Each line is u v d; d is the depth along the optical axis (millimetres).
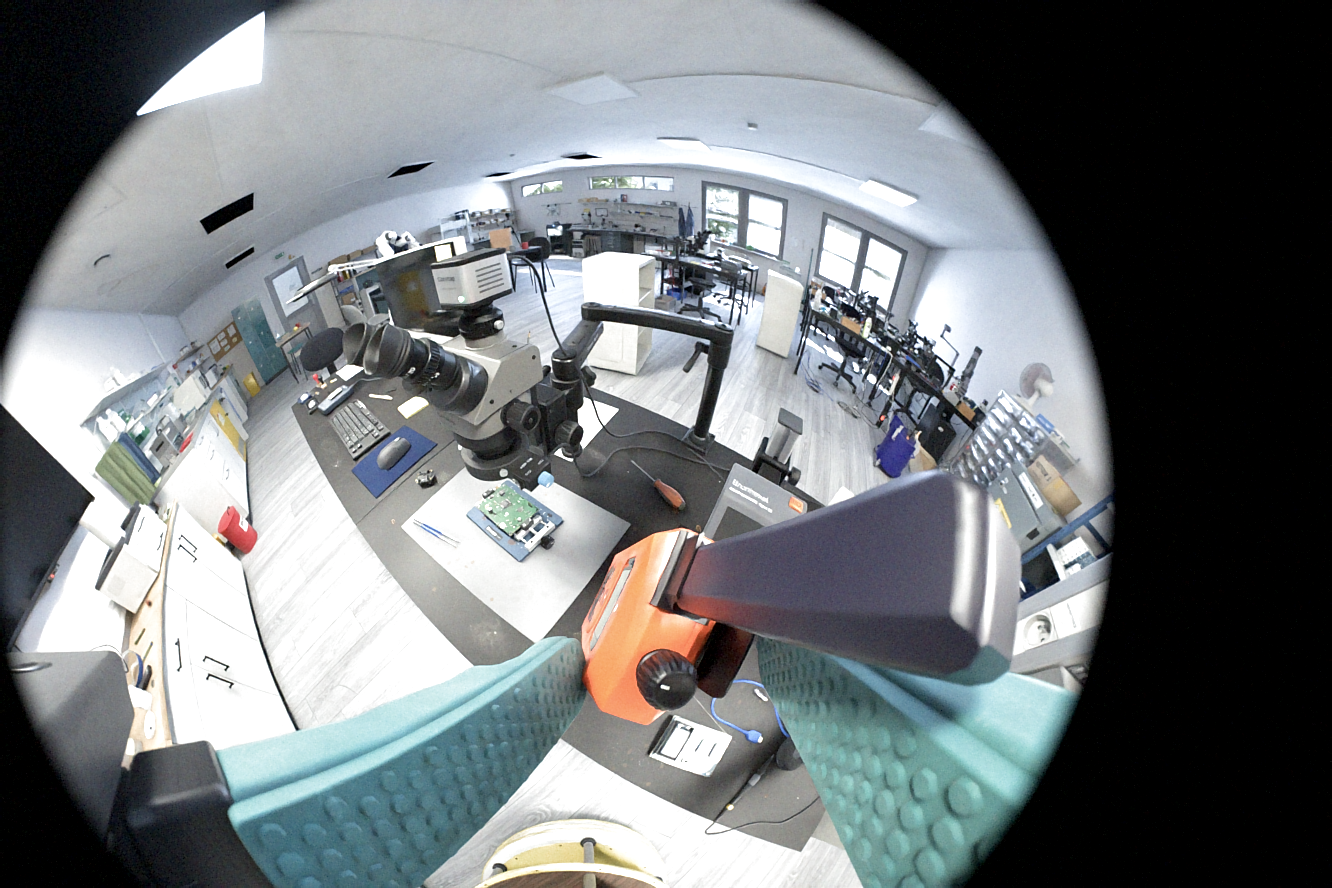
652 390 2044
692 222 3835
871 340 1346
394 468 706
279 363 3919
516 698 51
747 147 1247
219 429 1667
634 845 469
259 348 3383
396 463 716
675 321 462
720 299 3405
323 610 1254
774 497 238
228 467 1587
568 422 461
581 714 371
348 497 671
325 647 1130
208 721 351
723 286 4242
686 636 71
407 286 762
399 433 792
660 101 807
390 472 700
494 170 3671
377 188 2565
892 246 1353
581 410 763
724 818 217
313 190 1424
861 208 1240
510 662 65
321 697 967
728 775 266
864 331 1332
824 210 1926
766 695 332
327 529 1575
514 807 716
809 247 2749
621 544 533
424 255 614
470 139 1698
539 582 504
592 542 539
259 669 875
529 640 448
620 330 1890
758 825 187
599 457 661
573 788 760
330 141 689
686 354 2376
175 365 1524
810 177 1269
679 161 2667
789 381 2116
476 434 340
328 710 931
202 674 471
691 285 3555
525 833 572
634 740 335
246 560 1479
